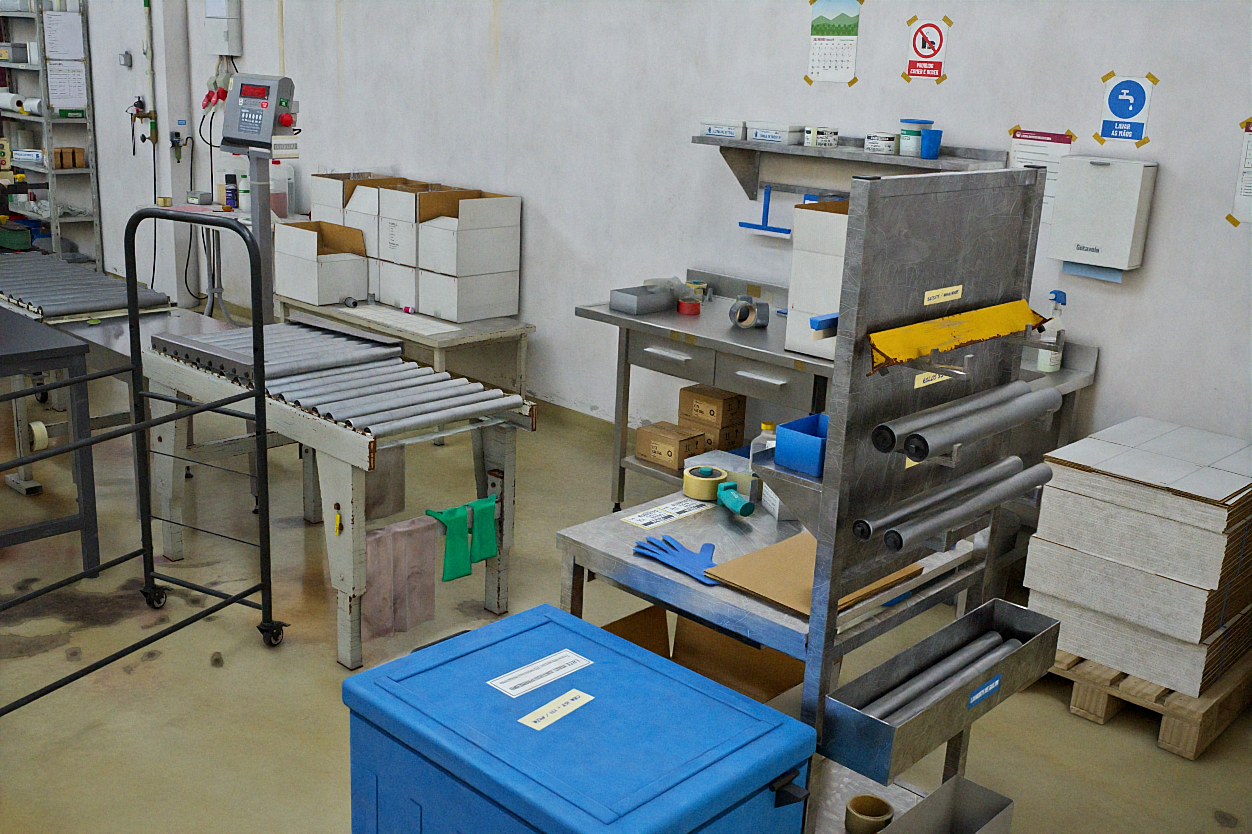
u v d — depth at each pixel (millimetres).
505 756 1991
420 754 2101
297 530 4624
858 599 2299
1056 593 3602
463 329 5745
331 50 6869
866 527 2083
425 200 5937
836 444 2056
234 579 4180
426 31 6292
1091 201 4002
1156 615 3408
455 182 6333
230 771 3086
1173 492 3330
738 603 2269
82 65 8479
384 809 2195
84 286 5061
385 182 6471
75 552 4332
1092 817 3073
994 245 2322
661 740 2070
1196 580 3332
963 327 2215
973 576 2541
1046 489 3580
